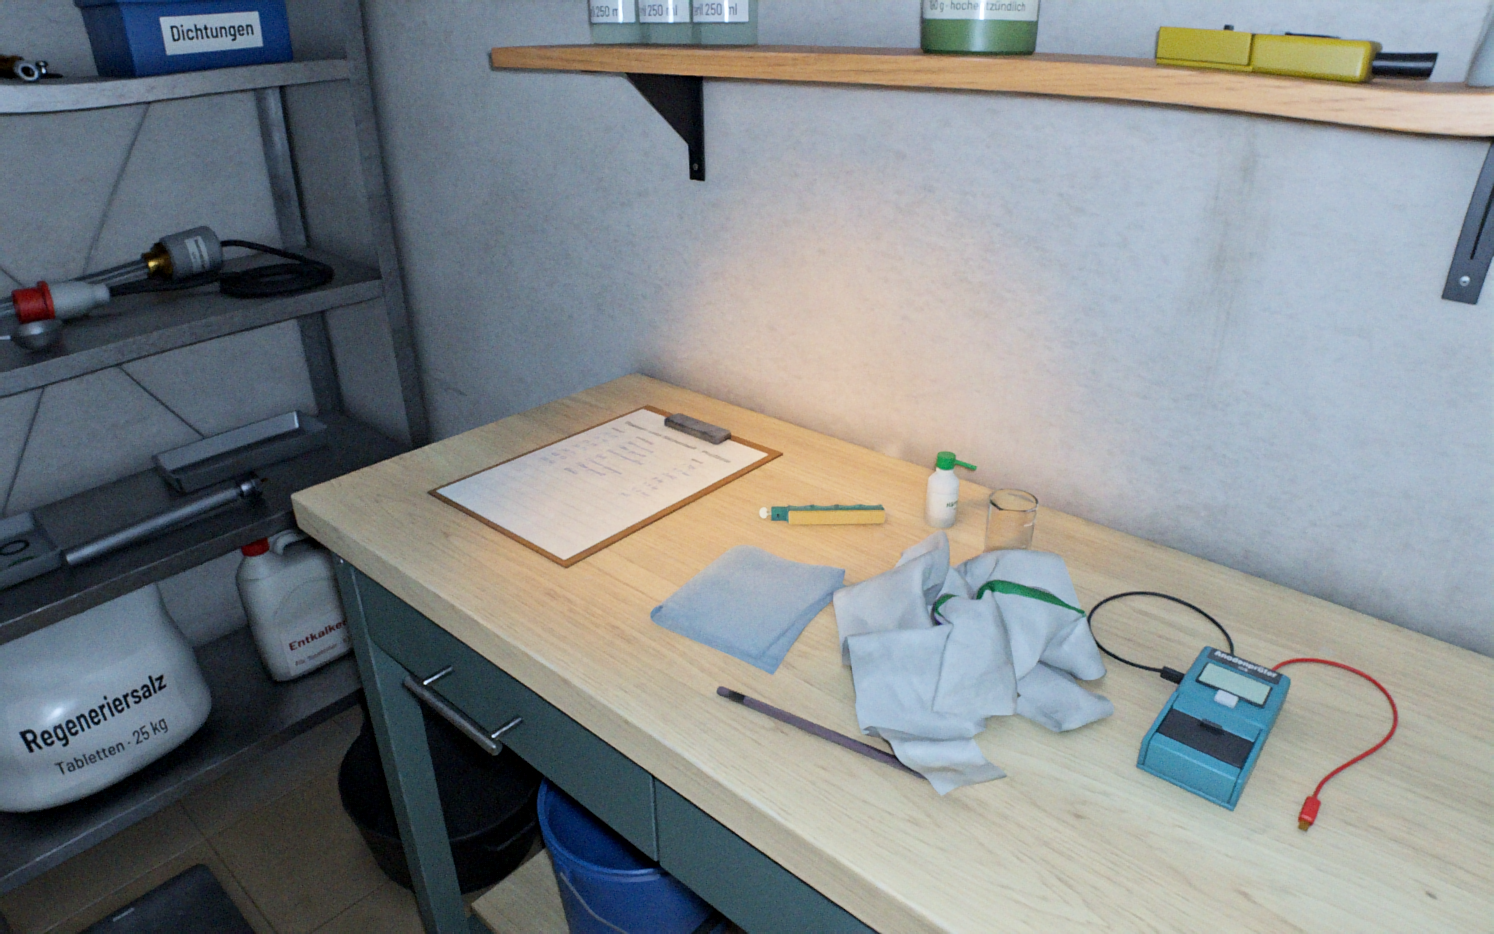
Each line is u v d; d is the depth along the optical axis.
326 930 1.470
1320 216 0.683
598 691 0.673
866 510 0.890
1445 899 0.497
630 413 1.144
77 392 1.612
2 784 1.414
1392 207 0.646
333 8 1.503
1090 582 0.802
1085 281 0.828
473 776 1.784
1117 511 0.882
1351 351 0.700
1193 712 0.611
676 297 1.190
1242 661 0.659
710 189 1.088
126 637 1.524
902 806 0.574
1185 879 0.519
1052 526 0.890
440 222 1.501
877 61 0.673
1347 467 0.731
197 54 1.356
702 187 1.096
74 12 1.440
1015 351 0.897
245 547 1.717
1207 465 0.810
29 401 1.552
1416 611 0.726
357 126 1.489
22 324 1.403
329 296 1.541
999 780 0.593
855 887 0.537
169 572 1.461
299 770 1.800
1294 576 0.789
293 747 1.858
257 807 1.708
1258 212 0.713
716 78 1.027
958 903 0.510
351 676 1.845
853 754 0.615
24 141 1.438
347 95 1.561
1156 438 0.833
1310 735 0.623
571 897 1.143
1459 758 0.595
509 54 0.942
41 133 1.452
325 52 1.565
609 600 0.778
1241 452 0.786
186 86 1.273
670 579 0.807
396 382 1.797
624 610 0.765
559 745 0.784
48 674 1.429
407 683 0.860
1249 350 0.754
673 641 0.726
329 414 1.984
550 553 0.842
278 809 1.706
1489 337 0.631
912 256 0.937
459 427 1.693
